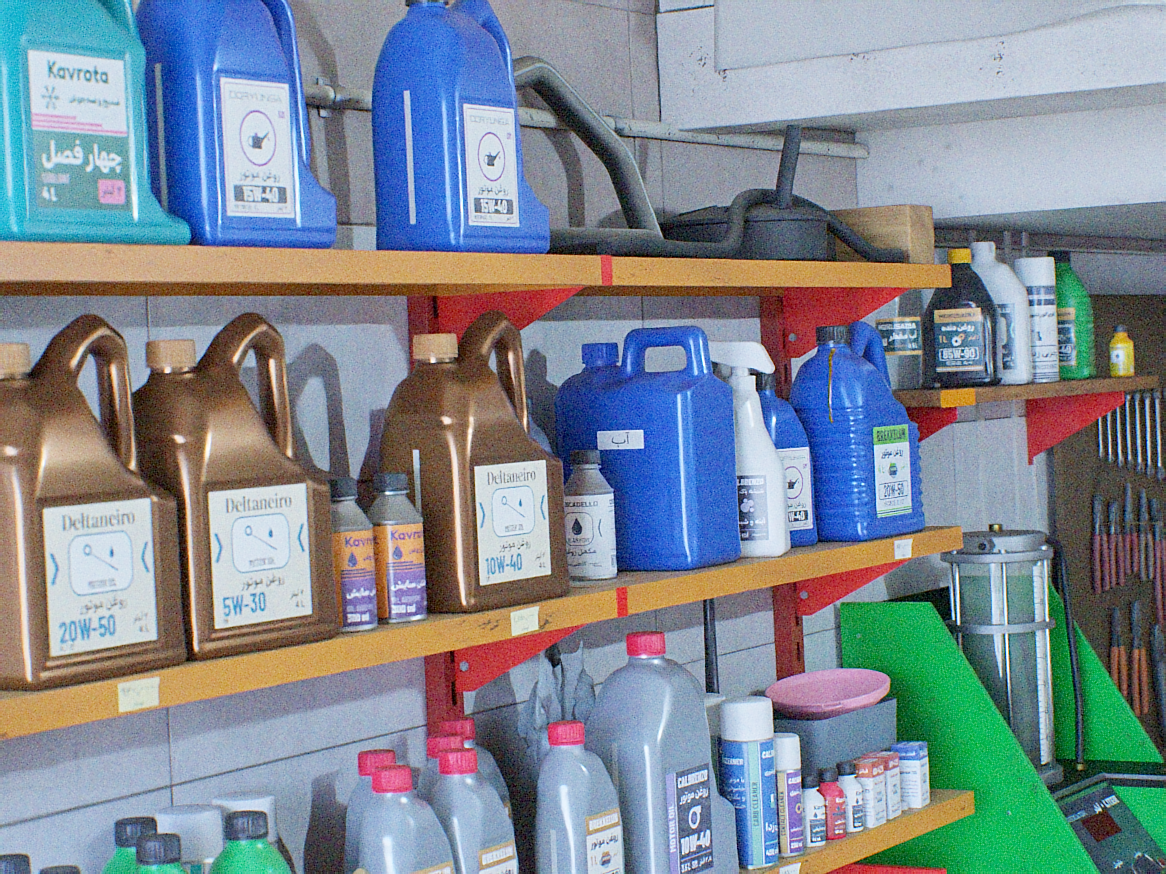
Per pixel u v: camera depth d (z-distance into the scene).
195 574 2.394
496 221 2.824
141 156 2.348
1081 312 4.568
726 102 3.564
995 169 4.010
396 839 2.650
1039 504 4.699
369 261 2.606
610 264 2.990
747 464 3.341
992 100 3.381
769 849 3.287
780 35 3.503
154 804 2.709
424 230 2.782
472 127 2.791
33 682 2.206
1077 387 4.346
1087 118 3.931
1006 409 4.606
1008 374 4.285
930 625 3.936
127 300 2.696
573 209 3.424
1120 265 5.095
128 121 2.335
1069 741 4.304
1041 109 3.878
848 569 3.480
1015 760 3.874
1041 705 4.074
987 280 4.289
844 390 3.549
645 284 3.057
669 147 3.637
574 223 3.425
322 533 2.535
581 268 2.939
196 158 2.435
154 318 2.729
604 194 3.490
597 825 2.952
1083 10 3.232
